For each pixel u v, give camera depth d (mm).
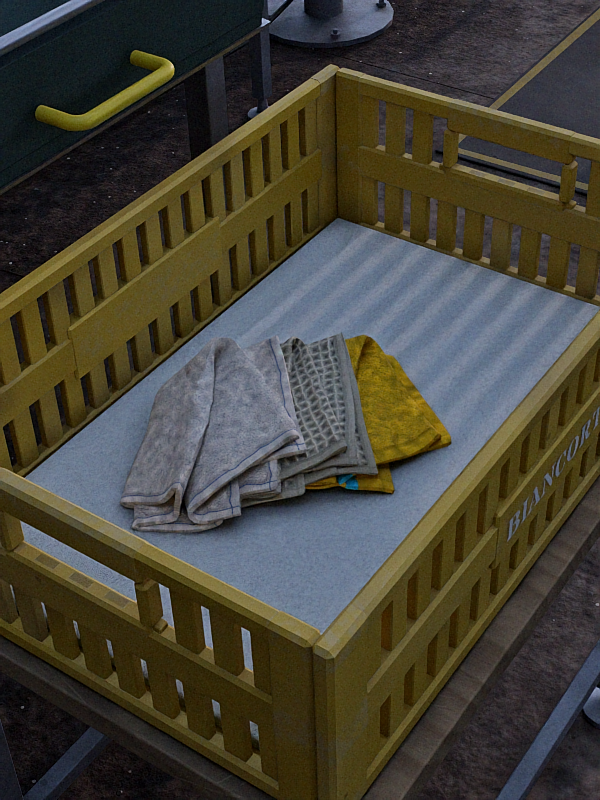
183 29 1111
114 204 2417
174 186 1099
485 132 1183
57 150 1046
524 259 1241
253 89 2612
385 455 1035
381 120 2631
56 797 1280
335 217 1350
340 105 1265
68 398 1083
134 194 2442
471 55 2843
